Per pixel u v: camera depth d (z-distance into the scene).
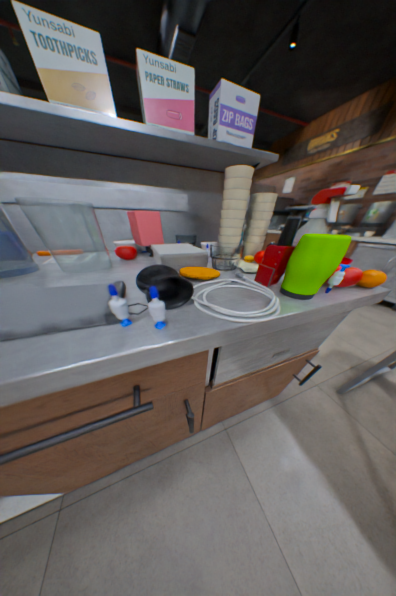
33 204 0.499
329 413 0.762
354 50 1.514
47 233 0.554
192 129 0.433
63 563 0.415
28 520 0.473
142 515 0.486
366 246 1.761
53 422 0.217
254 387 0.495
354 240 1.853
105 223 0.596
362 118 2.045
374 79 1.807
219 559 0.425
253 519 0.484
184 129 0.428
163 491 0.530
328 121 2.379
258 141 3.181
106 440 0.326
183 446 0.637
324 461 0.607
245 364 0.351
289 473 0.575
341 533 0.466
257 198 0.448
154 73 0.357
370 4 1.197
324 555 0.434
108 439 0.326
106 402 0.234
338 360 1.063
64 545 0.438
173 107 0.398
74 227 0.570
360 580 0.405
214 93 0.429
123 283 0.281
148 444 0.461
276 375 0.502
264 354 0.355
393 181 1.935
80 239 0.598
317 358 1.074
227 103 0.426
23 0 1.229
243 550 0.438
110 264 0.458
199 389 0.337
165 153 0.472
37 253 0.522
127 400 0.253
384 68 1.678
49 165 0.462
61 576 0.400
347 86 1.907
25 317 0.177
